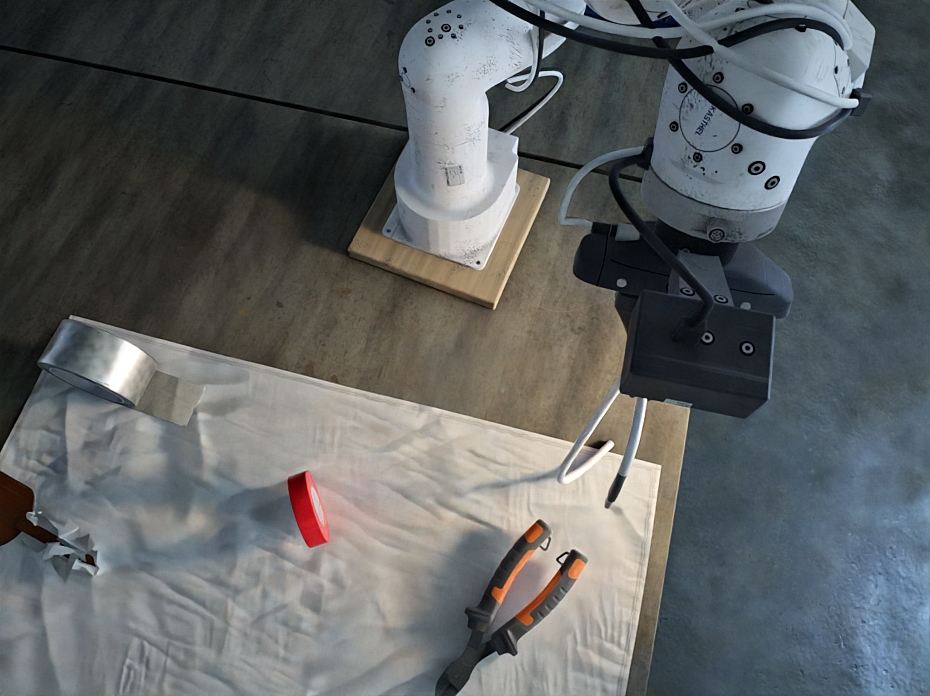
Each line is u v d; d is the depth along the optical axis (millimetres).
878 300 1666
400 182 768
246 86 941
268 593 688
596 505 723
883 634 1374
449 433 752
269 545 706
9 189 877
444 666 663
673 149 350
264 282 824
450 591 689
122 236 849
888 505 1475
